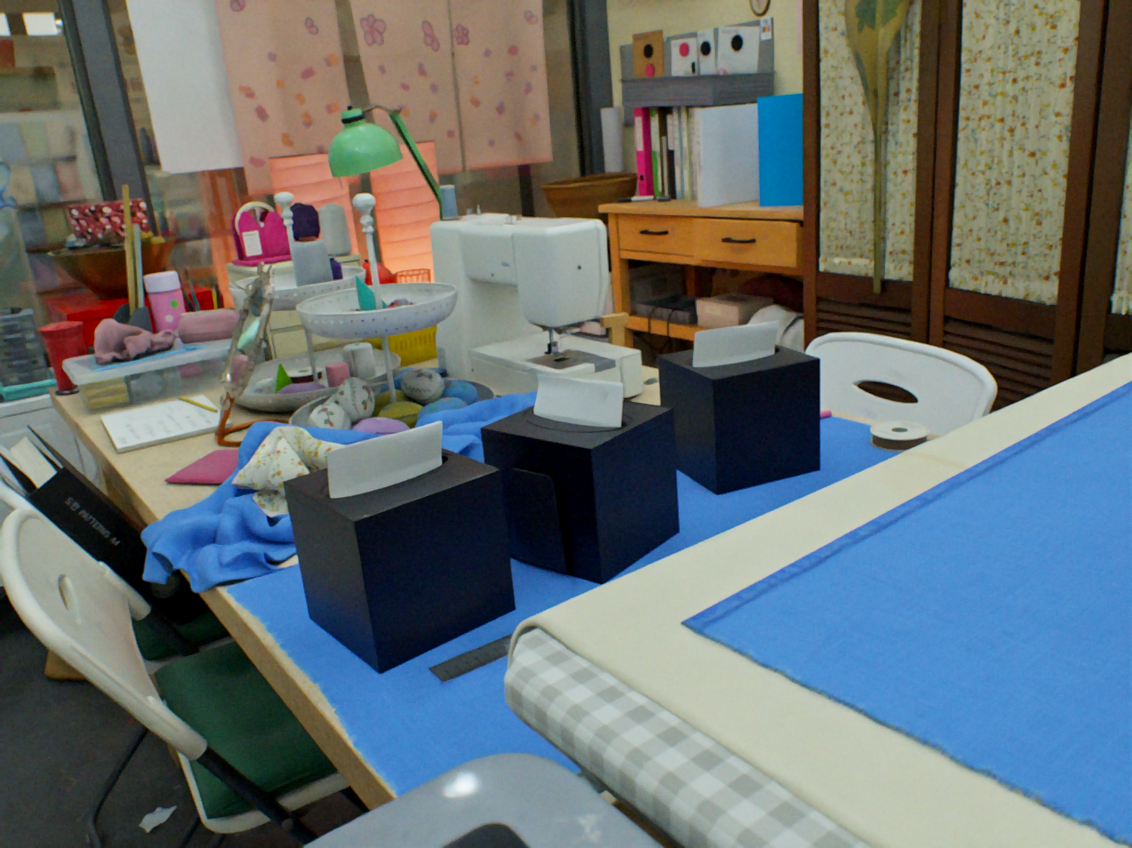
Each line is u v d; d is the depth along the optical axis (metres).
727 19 3.175
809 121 2.346
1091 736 0.419
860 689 0.467
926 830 0.378
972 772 0.407
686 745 0.444
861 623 0.526
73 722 2.079
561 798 0.436
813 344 1.739
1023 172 1.855
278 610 0.936
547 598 0.912
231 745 1.135
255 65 2.888
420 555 0.811
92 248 2.443
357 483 0.843
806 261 2.467
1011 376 1.977
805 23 2.284
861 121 2.219
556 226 1.397
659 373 1.206
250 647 0.930
